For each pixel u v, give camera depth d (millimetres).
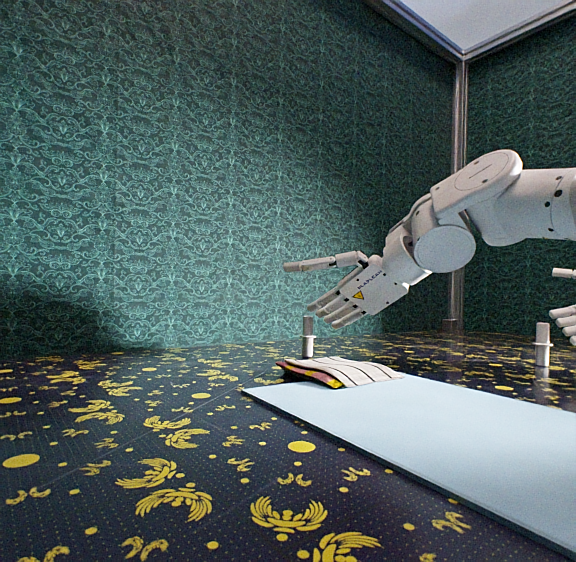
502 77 1317
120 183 724
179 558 168
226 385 483
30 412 361
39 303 648
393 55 1207
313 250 1016
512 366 663
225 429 328
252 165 899
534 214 422
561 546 176
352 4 1094
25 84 633
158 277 769
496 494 221
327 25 1037
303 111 990
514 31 1261
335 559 170
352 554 173
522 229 452
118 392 439
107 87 708
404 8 1174
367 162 1140
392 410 379
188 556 170
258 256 912
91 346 697
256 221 907
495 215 473
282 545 178
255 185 904
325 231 1041
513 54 1290
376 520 200
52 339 660
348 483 238
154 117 760
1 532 183
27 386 456
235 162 871
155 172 763
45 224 652
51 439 298
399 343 952
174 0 782
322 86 1028
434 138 1350
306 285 1003
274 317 942
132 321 740
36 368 559
